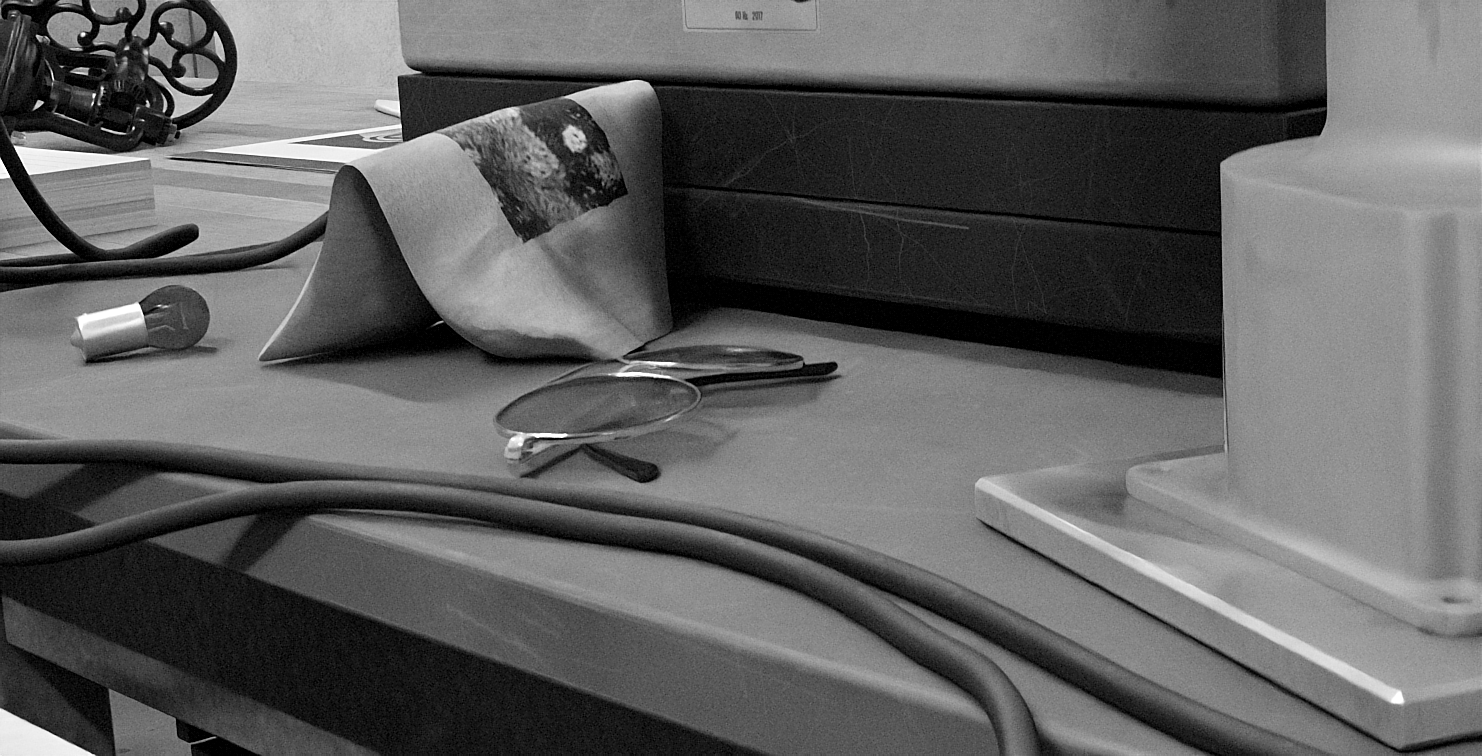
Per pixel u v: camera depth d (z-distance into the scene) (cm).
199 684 82.6
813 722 49.8
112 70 162.4
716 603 53.7
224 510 64.9
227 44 164.5
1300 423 49.3
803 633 51.3
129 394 80.4
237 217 123.2
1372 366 46.6
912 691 47.5
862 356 79.5
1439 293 45.1
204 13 162.7
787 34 83.0
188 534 69.1
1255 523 51.3
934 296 79.9
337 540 62.9
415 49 100.0
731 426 70.7
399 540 60.8
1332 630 45.9
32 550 68.7
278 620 77.7
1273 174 50.8
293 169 143.2
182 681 83.5
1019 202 76.3
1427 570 46.1
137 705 339.4
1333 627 46.0
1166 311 72.6
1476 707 42.8
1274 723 44.5
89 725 97.0
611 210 84.2
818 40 81.9
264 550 65.9
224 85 166.9
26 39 155.1
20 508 91.1
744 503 62.0
